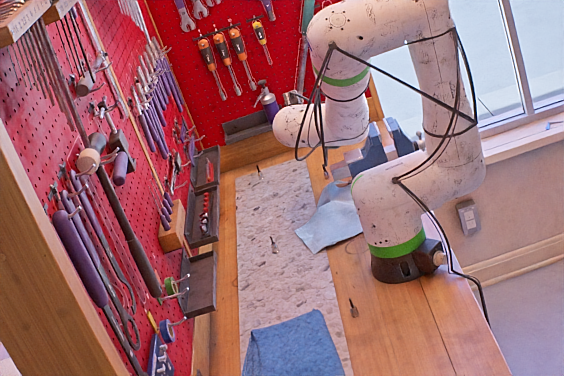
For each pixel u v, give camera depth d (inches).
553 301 114.03
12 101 44.07
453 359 59.98
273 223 89.12
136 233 61.48
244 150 105.43
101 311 48.03
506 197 117.77
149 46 86.28
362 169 89.03
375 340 65.37
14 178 38.77
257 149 105.47
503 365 57.37
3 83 43.43
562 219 119.95
